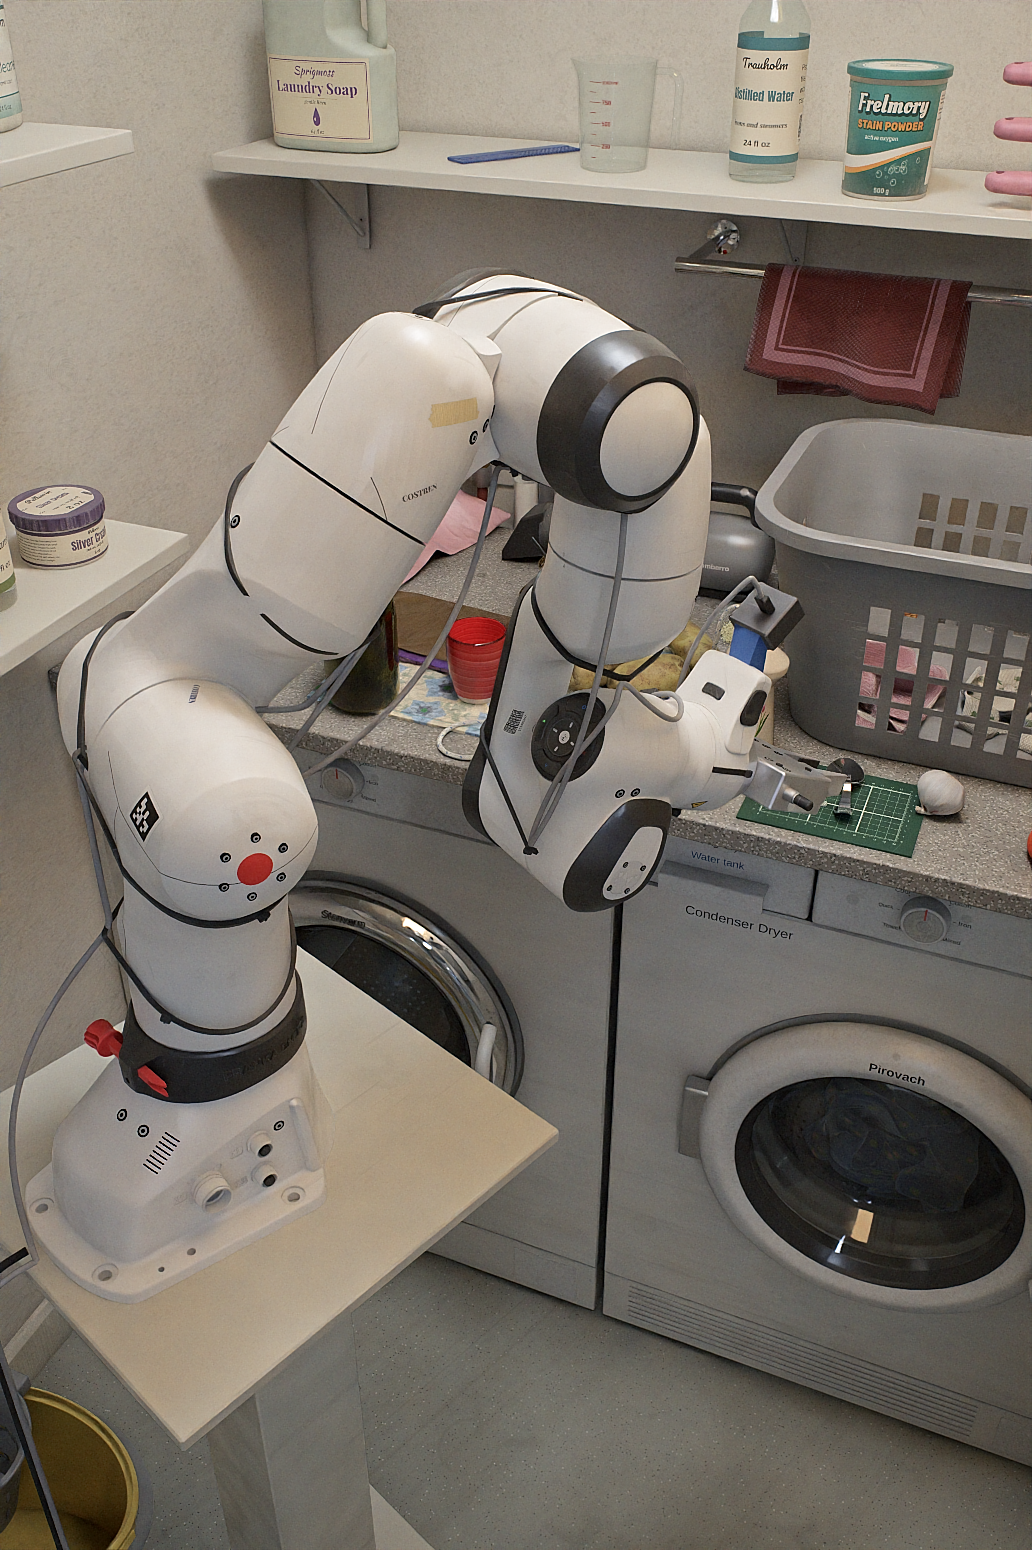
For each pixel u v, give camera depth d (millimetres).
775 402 1903
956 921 1469
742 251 1818
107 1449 1677
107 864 1883
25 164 1167
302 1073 971
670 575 938
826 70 1673
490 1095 1069
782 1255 1775
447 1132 1038
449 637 1589
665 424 791
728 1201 1762
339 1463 1233
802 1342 1923
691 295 1873
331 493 772
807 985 1596
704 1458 1897
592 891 1075
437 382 772
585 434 779
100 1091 951
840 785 1273
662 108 1767
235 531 790
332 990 1169
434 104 1877
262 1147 939
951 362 1621
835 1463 1892
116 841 801
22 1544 1795
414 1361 2020
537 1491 1859
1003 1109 1526
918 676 1452
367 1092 1071
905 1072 1545
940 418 1828
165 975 876
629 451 788
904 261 1748
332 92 1711
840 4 1632
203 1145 923
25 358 1564
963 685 1438
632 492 814
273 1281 928
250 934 864
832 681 1500
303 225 2033
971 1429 1878
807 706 1551
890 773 1514
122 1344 889
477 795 1145
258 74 1854
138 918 841
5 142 1219
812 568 1426
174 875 753
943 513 1679
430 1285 2128
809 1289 1859
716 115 1746
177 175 1743
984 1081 1531
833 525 1698
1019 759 1469
